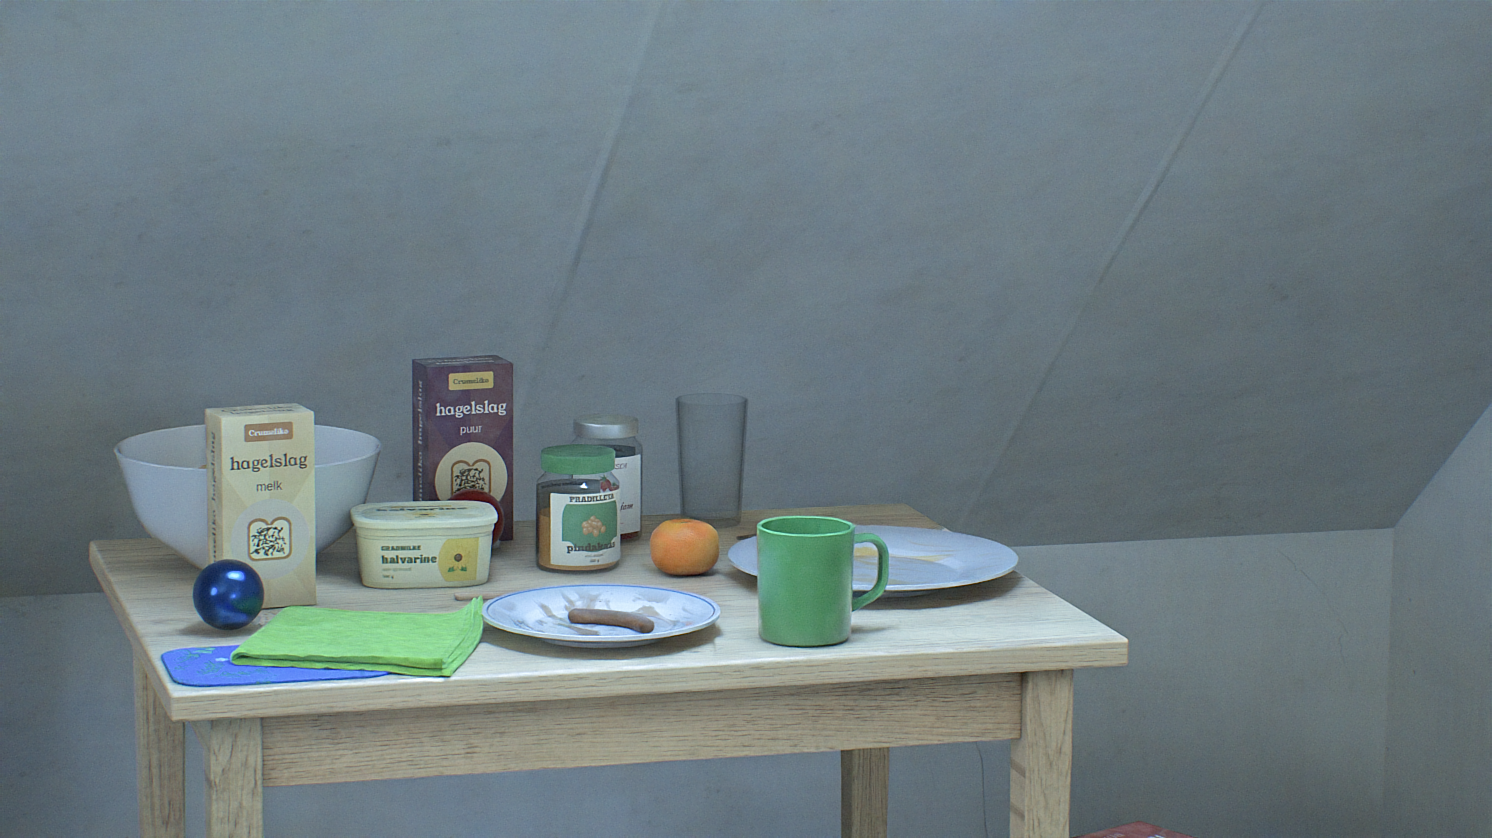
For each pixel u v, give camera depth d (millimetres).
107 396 3891
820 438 4245
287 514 3176
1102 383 4241
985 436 4310
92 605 4285
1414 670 4685
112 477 4047
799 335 4024
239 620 3081
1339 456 4514
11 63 3339
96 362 3826
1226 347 4214
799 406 4168
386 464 4126
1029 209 3868
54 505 4081
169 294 3732
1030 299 4039
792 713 3090
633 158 3653
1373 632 4744
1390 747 4760
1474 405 4452
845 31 3517
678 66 3523
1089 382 4233
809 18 3488
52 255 3632
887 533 3437
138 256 3660
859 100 3628
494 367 3445
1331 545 4707
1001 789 4638
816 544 3047
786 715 3089
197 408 3945
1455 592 4567
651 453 4208
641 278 3860
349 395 3975
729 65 3536
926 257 3921
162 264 3680
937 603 3235
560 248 3780
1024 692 3141
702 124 3619
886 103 3641
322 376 3929
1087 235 3936
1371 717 4763
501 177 3643
